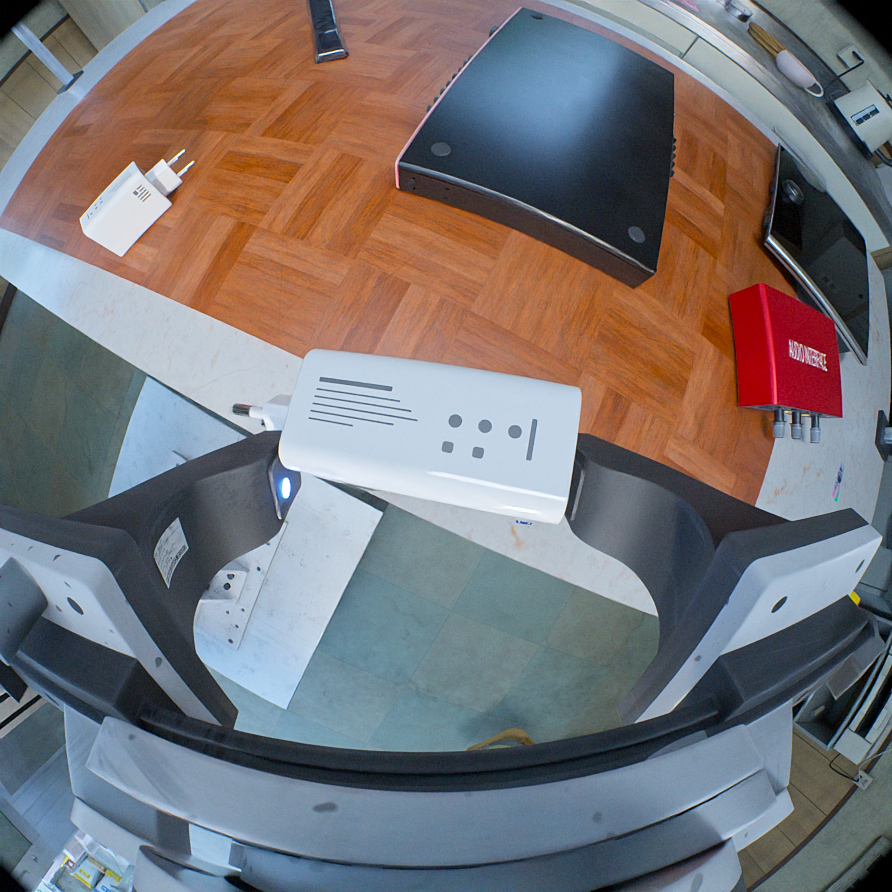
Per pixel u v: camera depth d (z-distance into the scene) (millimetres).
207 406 241
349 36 226
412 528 983
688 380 258
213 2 196
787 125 268
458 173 207
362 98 233
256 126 228
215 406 241
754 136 257
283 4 213
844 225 226
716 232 256
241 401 242
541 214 214
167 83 212
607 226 214
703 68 287
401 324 244
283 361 243
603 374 253
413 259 243
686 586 58
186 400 483
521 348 249
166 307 235
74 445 906
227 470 73
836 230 227
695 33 218
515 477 77
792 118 243
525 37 203
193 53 210
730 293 259
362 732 999
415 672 1000
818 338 218
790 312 213
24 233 207
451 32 232
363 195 239
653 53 245
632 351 254
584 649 1028
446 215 243
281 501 89
